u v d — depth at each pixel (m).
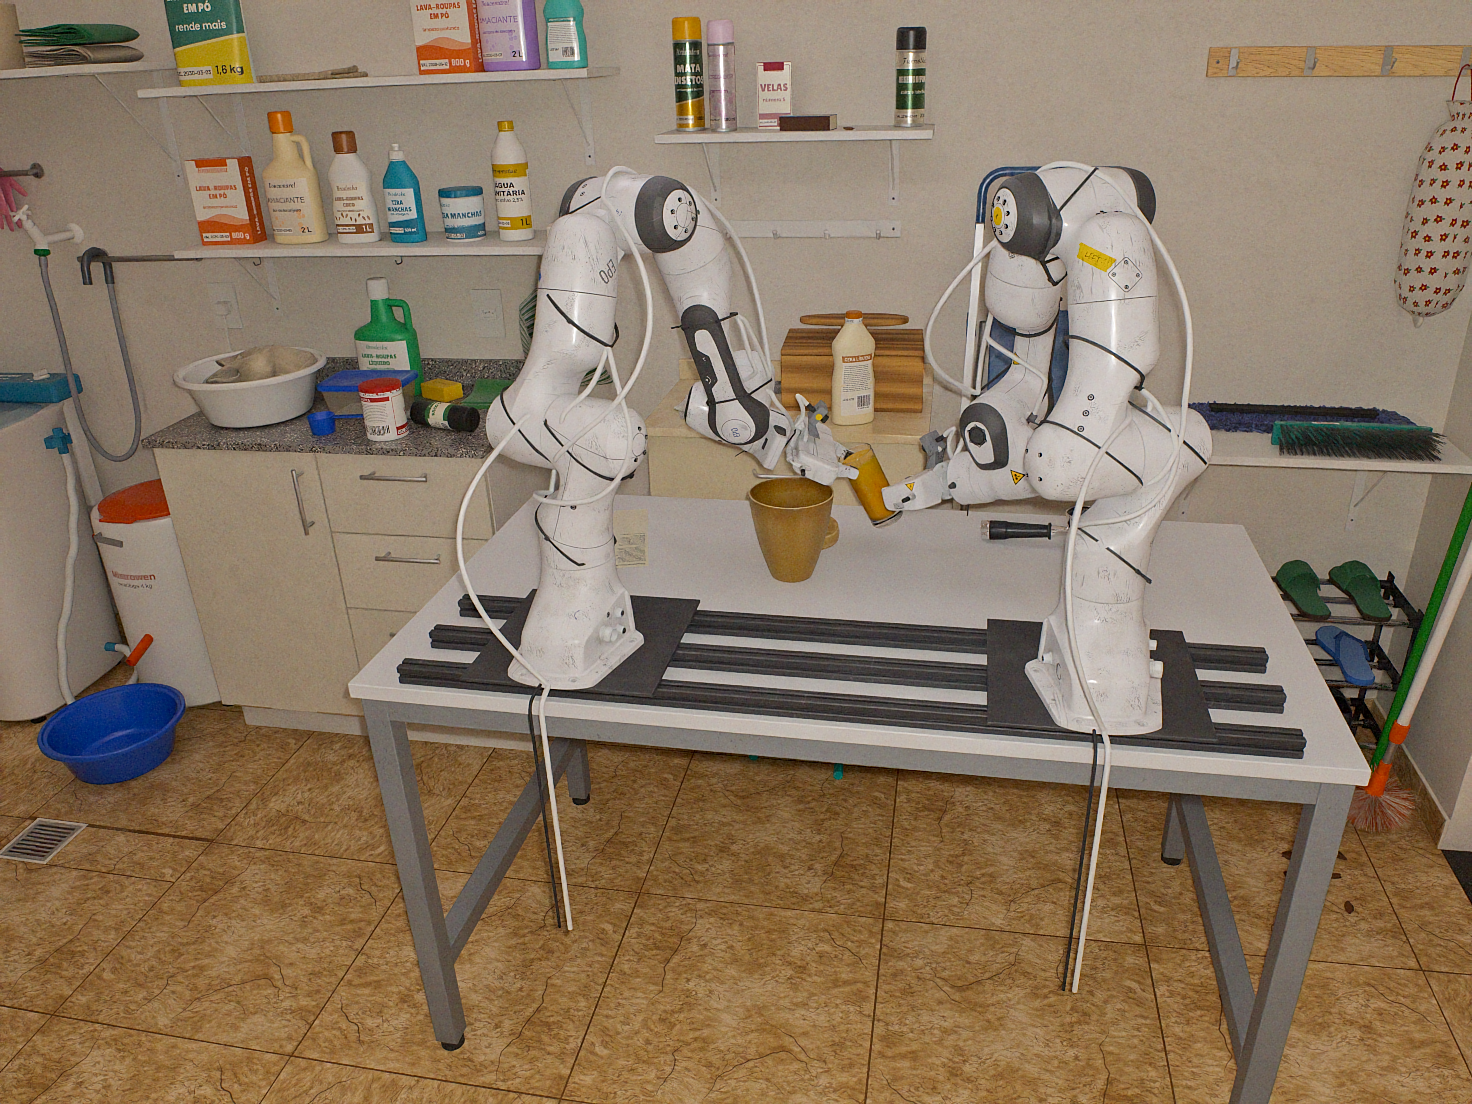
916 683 1.594
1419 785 2.504
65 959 2.220
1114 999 2.056
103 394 3.140
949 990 2.093
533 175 2.642
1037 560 1.971
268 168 2.575
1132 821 2.528
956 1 2.315
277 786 2.751
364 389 2.444
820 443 1.933
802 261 2.612
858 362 2.334
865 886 2.363
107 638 3.239
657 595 1.891
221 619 2.780
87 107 2.773
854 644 1.711
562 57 2.302
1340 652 2.620
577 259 1.456
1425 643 2.394
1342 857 2.375
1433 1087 1.845
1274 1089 1.860
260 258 2.715
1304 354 2.488
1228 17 2.232
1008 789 2.654
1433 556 2.520
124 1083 1.940
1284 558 2.702
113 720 2.957
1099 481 1.348
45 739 2.752
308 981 2.157
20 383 2.986
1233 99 2.295
